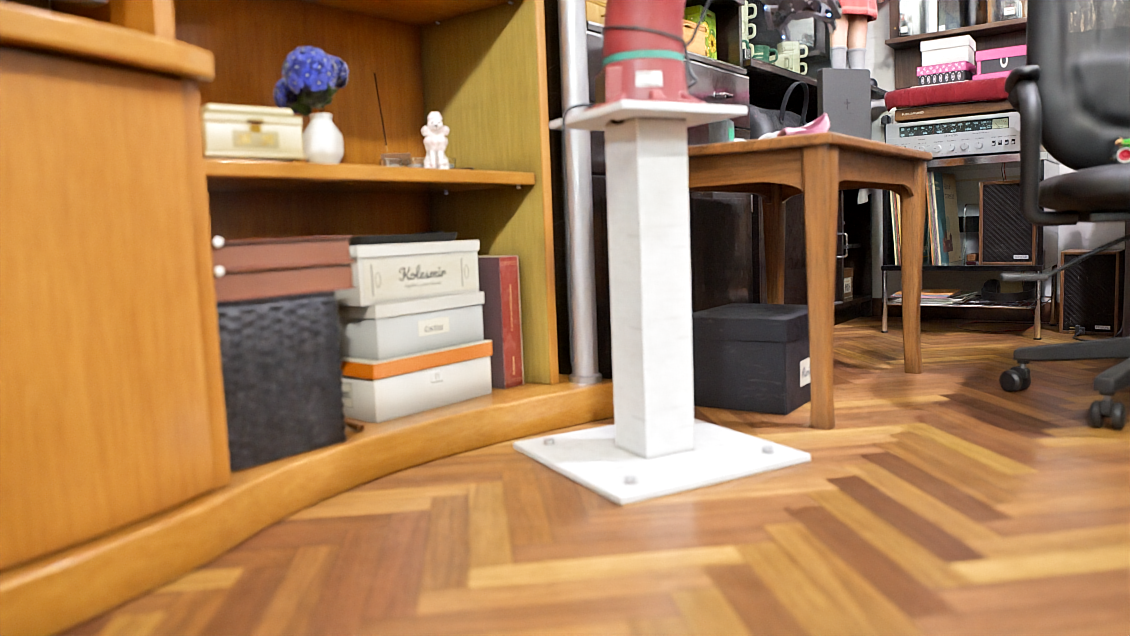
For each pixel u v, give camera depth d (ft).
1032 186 5.117
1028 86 5.103
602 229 5.866
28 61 2.662
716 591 2.861
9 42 2.567
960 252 9.561
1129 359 4.849
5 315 2.611
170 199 3.203
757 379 5.512
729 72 7.363
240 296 3.712
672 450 4.473
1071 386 5.932
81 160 2.840
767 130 8.067
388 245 4.685
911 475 4.051
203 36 4.688
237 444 3.713
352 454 4.174
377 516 3.768
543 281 5.495
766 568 3.034
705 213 7.073
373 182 4.568
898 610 2.657
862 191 9.816
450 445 4.723
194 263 3.324
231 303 3.663
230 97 4.837
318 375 4.048
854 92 6.582
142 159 3.072
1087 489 3.720
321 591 2.980
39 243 2.707
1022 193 5.177
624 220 4.394
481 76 5.656
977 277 9.909
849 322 10.156
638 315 4.348
